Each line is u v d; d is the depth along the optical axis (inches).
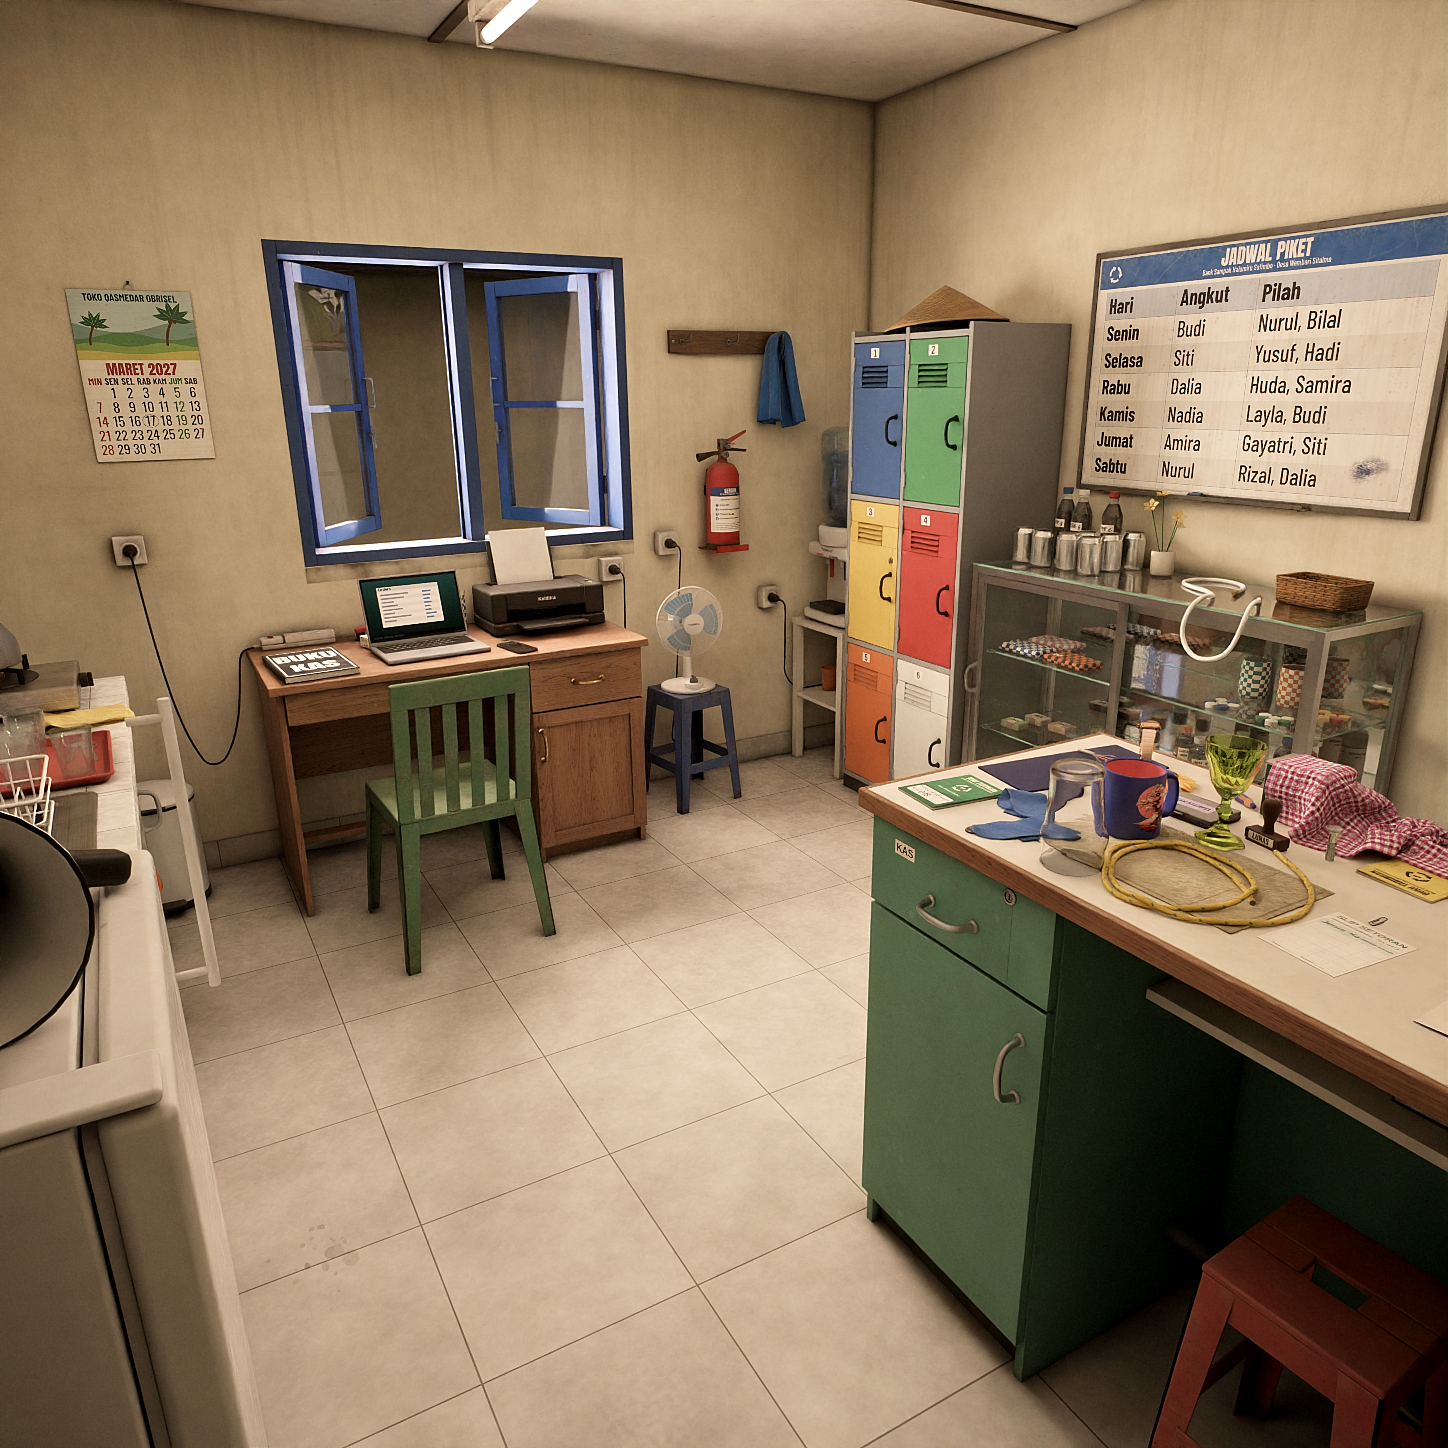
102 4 113.37
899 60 140.31
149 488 127.37
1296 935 51.24
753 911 129.28
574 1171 86.61
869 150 162.72
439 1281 76.05
